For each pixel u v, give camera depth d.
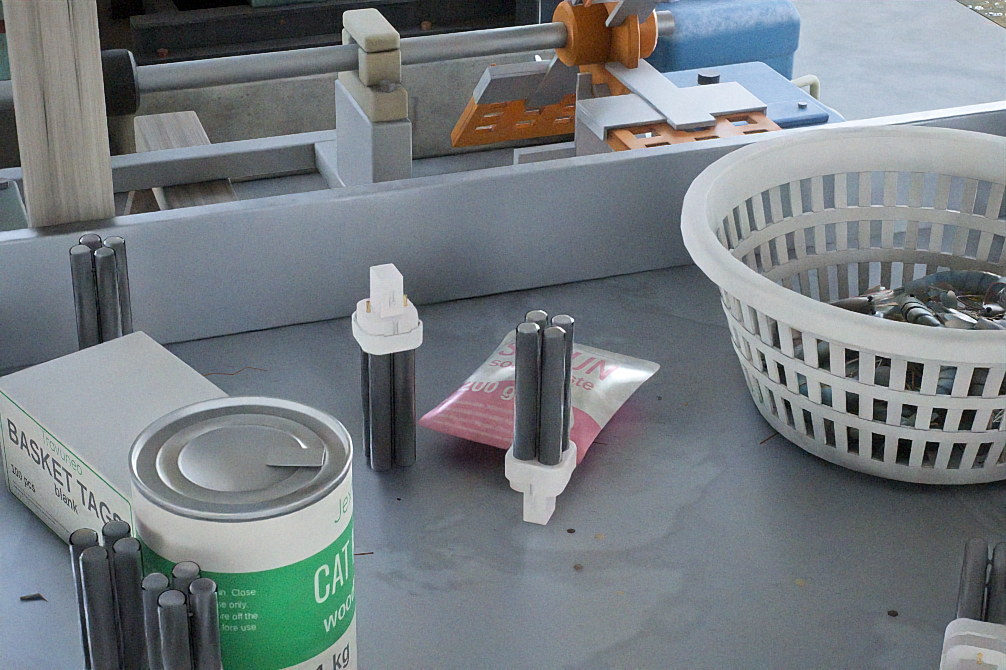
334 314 1.201
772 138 1.167
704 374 1.148
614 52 1.824
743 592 0.952
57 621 0.922
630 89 1.764
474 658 0.902
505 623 0.926
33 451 0.973
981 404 0.985
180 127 2.079
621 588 0.954
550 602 0.942
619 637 0.918
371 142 1.751
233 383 1.129
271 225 1.156
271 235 1.160
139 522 0.798
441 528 0.998
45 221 1.120
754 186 1.150
